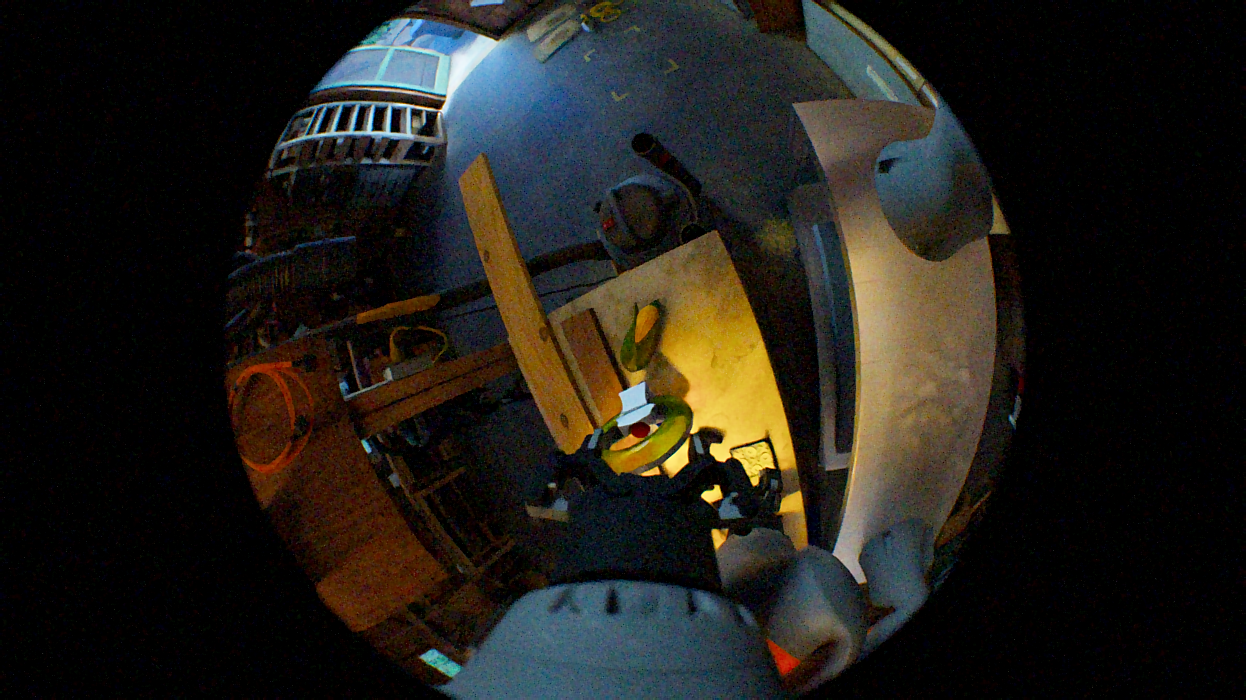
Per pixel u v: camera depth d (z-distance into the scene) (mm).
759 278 1243
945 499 310
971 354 272
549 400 762
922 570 211
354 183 1627
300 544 139
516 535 3102
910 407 377
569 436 764
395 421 492
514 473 2565
